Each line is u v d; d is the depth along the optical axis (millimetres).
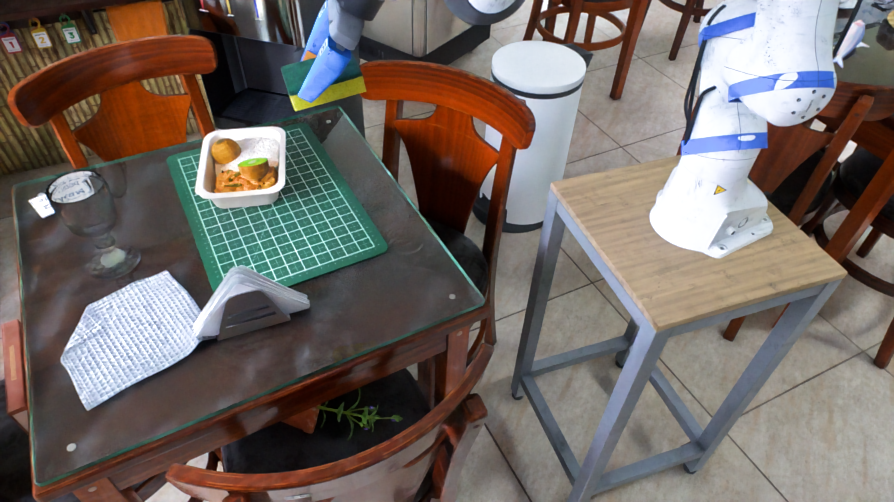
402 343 947
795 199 1674
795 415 1756
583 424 1717
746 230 1117
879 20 1798
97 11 2133
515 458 1640
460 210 1538
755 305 1036
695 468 1594
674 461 1503
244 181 1150
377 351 934
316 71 742
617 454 1656
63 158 2473
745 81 854
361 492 803
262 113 1689
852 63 1613
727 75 900
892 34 1735
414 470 870
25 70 2208
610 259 1070
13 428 1138
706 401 1780
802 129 1458
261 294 896
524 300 2032
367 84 1384
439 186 1532
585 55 2038
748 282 1040
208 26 1470
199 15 1457
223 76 1683
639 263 1065
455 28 2818
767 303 1046
